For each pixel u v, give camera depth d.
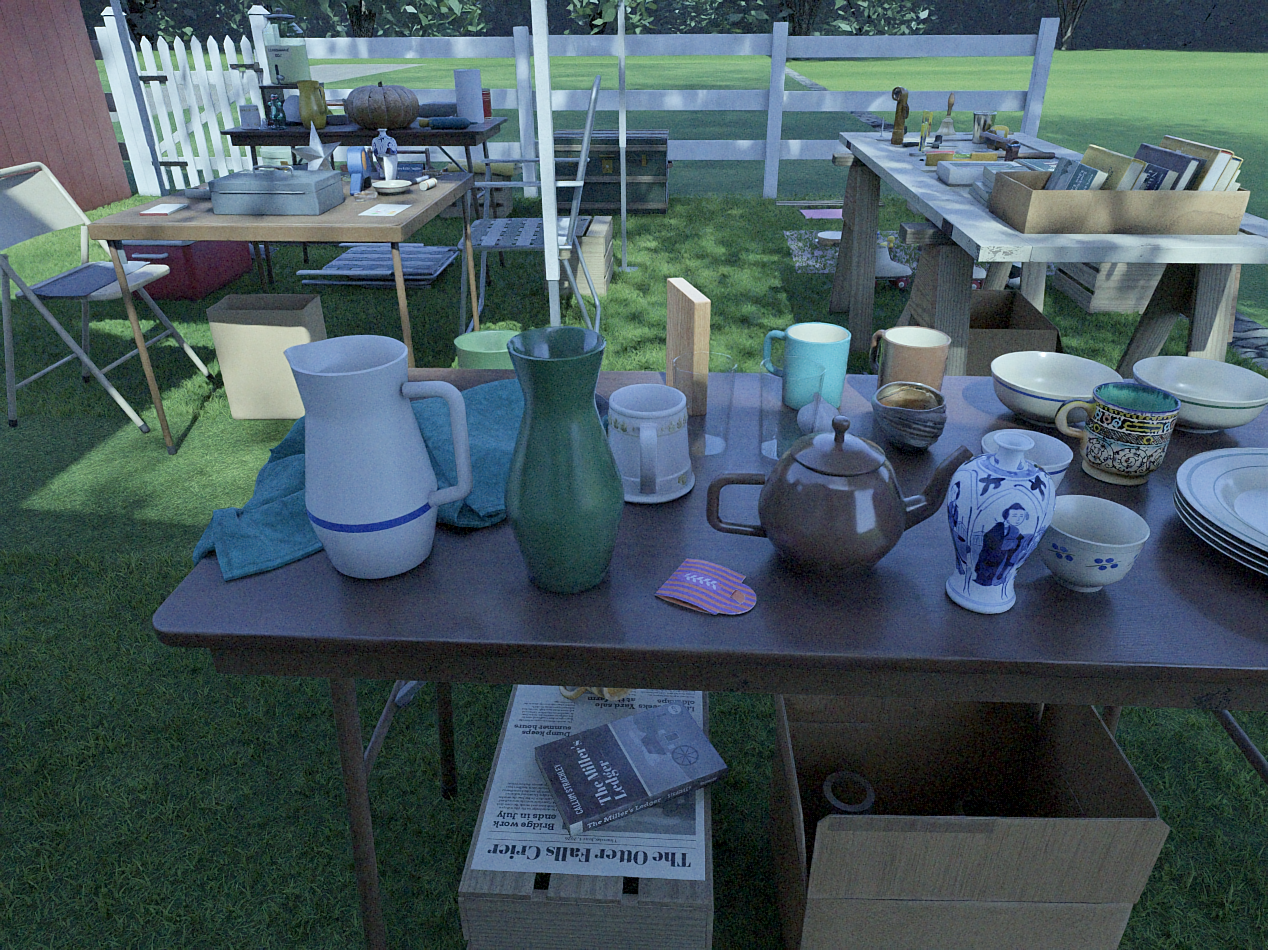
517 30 5.841
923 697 0.732
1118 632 0.705
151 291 4.076
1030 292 3.327
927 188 2.473
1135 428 0.884
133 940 1.241
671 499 0.895
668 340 1.140
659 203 5.700
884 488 0.734
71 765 1.543
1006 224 2.082
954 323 2.227
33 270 4.566
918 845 0.995
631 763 1.139
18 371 3.264
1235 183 1.951
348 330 3.662
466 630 0.713
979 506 0.677
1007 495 0.666
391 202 2.523
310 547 0.819
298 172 2.466
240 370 2.794
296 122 4.067
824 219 5.554
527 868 1.025
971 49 5.814
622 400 0.919
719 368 3.232
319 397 0.695
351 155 2.620
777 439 1.029
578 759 1.146
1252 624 0.713
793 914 1.135
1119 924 1.059
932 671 0.686
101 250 4.990
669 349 1.141
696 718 1.242
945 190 2.443
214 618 0.730
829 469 0.728
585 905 0.997
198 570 0.793
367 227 2.259
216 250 4.206
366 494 0.726
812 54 5.885
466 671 0.748
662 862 1.031
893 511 0.740
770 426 1.062
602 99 6.097
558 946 1.036
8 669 1.759
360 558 0.756
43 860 1.360
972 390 1.159
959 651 0.685
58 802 1.468
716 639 0.700
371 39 6.004
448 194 2.696
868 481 0.729
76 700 1.692
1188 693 0.713
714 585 0.757
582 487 0.700
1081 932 1.067
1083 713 1.156
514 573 0.785
